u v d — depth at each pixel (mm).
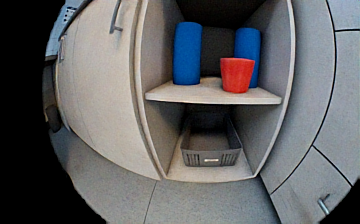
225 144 545
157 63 291
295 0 175
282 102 251
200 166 380
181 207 221
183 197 277
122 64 176
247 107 508
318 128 143
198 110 824
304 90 207
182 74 335
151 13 196
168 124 406
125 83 187
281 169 226
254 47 328
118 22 149
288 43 219
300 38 206
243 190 326
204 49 719
